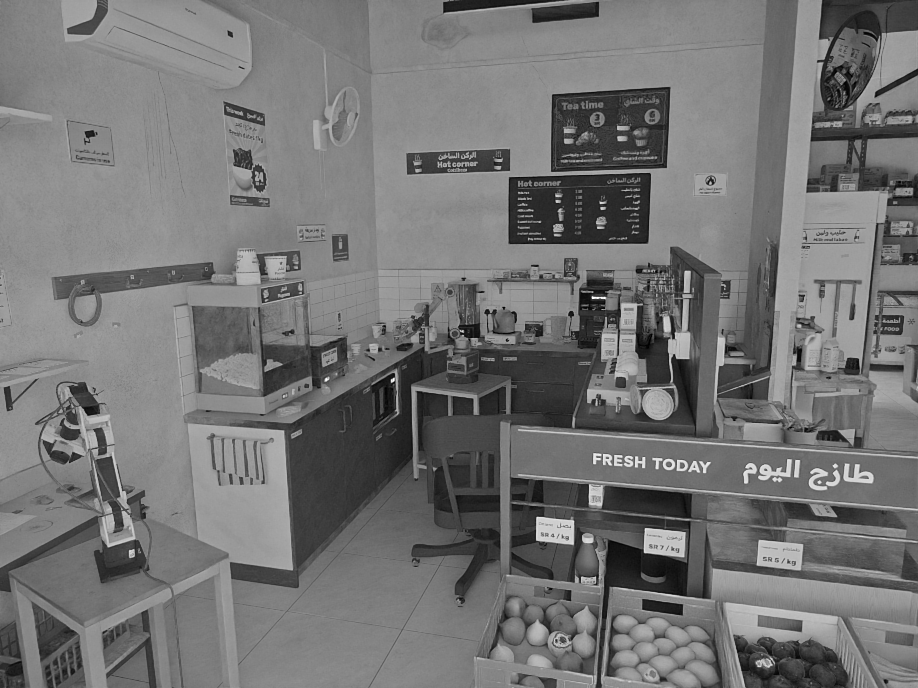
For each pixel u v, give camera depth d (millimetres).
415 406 4708
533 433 1898
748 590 1871
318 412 3494
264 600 3302
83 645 1709
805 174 3863
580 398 2114
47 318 2582
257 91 3930
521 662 1733
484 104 5346
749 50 4783
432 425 3146
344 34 5037
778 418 2784
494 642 1806
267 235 4092
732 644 1615
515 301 5567
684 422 1855
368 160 5567
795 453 1719
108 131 2839
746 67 4807
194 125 3388
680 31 4878
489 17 5214
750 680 1593
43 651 2478
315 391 3829
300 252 4500
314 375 3870
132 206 2994
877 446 5413
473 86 5343
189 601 3302
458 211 5562
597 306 4892
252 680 2721
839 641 1705
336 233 5027
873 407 6532
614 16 4977
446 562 3649
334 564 3644
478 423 3105
